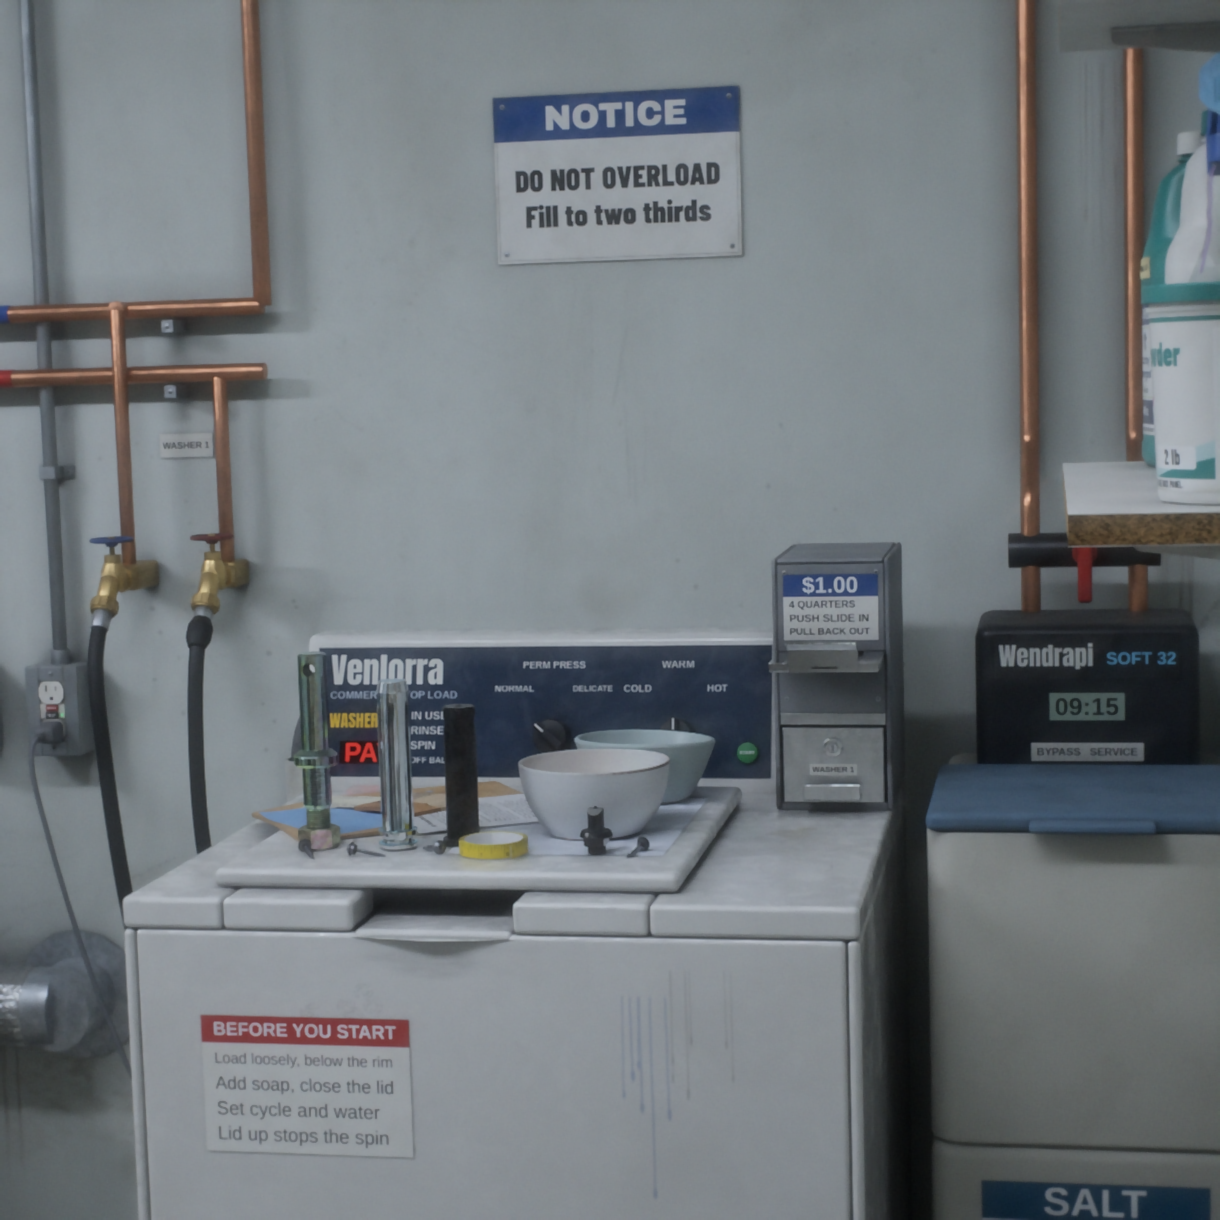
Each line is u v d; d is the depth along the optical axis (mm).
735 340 2818
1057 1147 2319
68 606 3012
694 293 2821
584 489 2872
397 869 2184
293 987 2165
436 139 2860
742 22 2777
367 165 2879
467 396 2886
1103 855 2275
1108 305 2734
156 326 2951
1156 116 2701
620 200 2823
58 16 2932
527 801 2310
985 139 2739
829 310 2794
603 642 2679
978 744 2592
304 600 2953
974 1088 2322
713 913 2084
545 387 2867
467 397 2886
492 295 2867
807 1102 2087
